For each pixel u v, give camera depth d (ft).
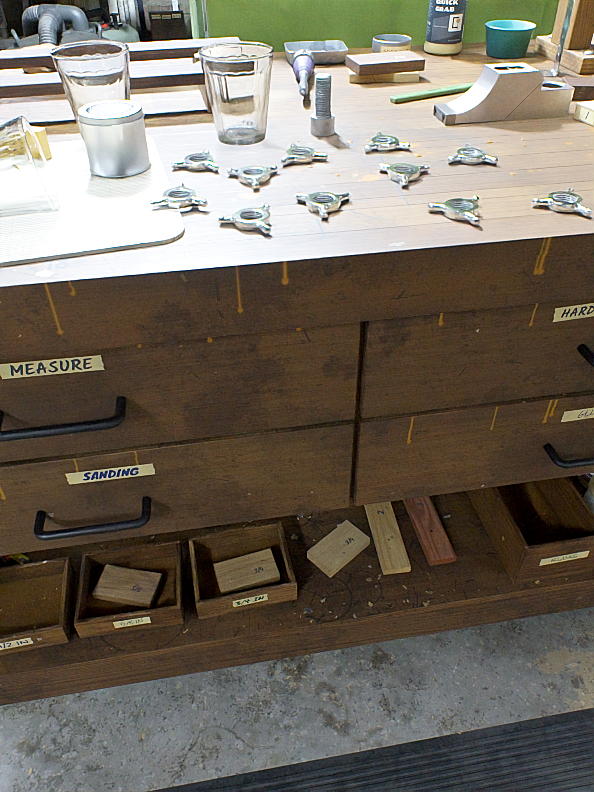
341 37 4.133
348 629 3.589
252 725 3.579
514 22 3.531
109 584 3.578
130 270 1.713
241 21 3.975
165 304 1.772
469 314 2.204
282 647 3.595
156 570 3.707
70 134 2.572
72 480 2.392
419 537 3.857
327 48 3.538
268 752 3.470
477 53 3.564
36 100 2.944
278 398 2.304
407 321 2.178
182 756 3.459
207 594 3.582
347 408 2.394
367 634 3.663
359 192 2.098
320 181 2.172
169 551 3.744
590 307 2.273
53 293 1.694
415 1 4.081
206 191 2.116
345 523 3.905
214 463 2.463
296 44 3.514
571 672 3.794
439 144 2.441
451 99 2.892
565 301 2.238
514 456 2.744
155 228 1.879
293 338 2.143
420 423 2.513
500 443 2.673
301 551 3.826
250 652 3.570
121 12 14.134
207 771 3.401
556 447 2.753
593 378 2.514
